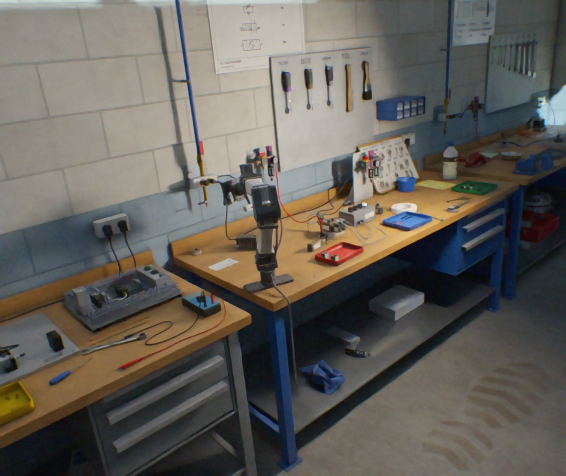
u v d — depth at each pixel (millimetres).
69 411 1426
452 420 2438
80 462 2148
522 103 4436
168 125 2246
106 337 1741
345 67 2877
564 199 5002
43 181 1949
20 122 1850
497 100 4128
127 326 1801
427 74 3442
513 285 3473
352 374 2569
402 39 3183
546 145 3948
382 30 3040
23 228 1940
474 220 2890
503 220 3133
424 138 3590
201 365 1764
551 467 2131
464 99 3825
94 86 1996
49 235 2011
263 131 2610
